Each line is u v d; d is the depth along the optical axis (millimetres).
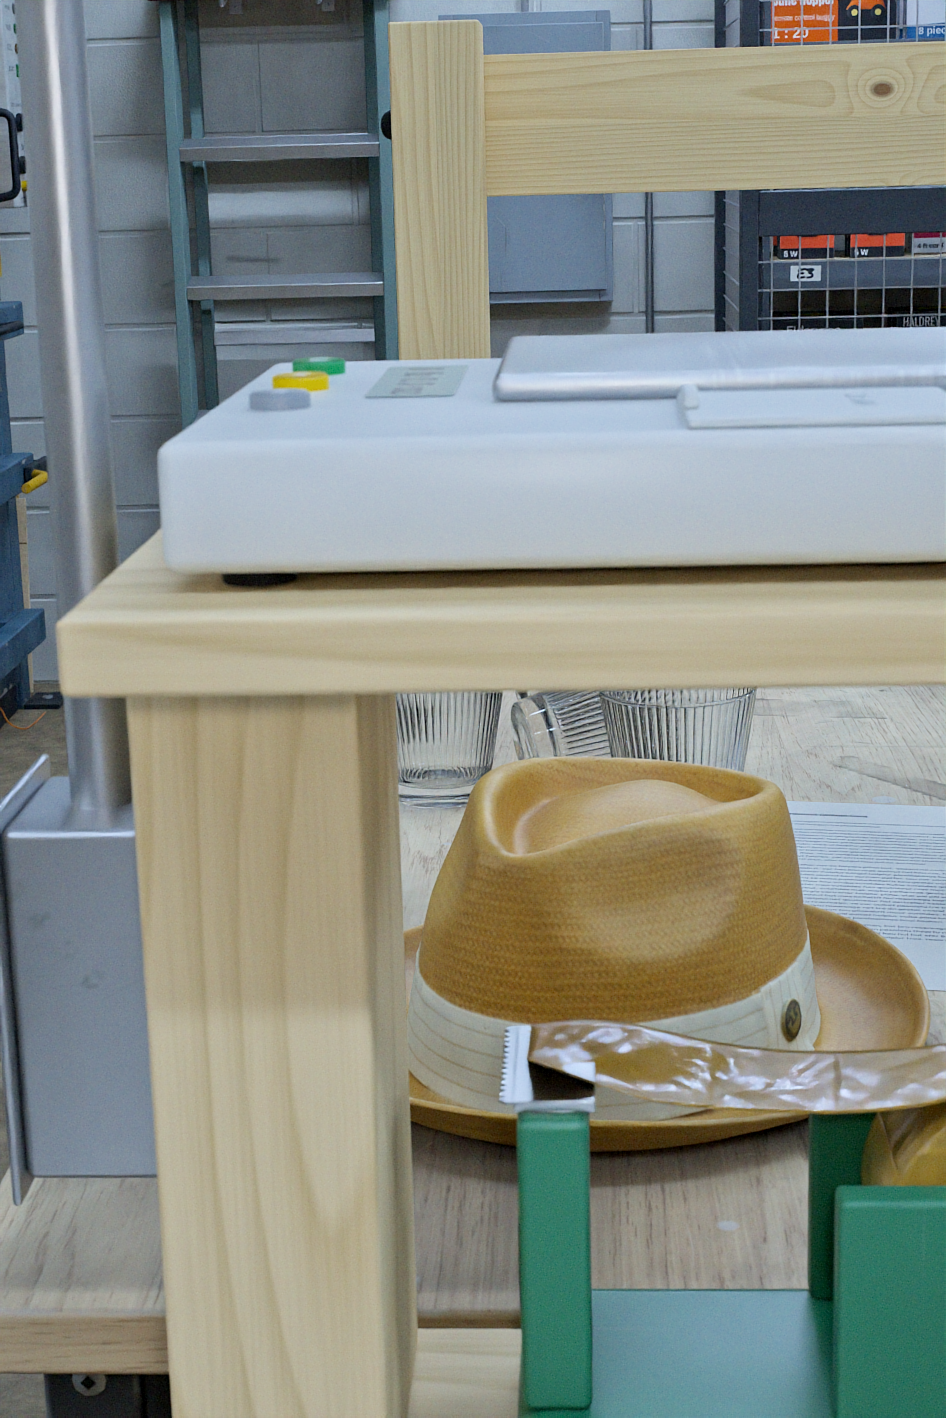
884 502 514
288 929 594
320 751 582
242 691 507
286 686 506
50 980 629
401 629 501
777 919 938
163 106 4912
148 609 515
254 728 581
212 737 582
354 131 4907
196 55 4826
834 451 512
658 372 581
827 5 4483
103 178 4955
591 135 2303
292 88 4888
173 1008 601
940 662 497
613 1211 830
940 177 2296
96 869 620
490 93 2298
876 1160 663
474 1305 765
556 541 520
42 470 4835
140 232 4982
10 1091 631
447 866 974
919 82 2275
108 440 619
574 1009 891
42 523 5147
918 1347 627
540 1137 627
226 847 589
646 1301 708
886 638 496
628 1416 645
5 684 4843
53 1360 774
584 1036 669
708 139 2298
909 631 495
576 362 611
